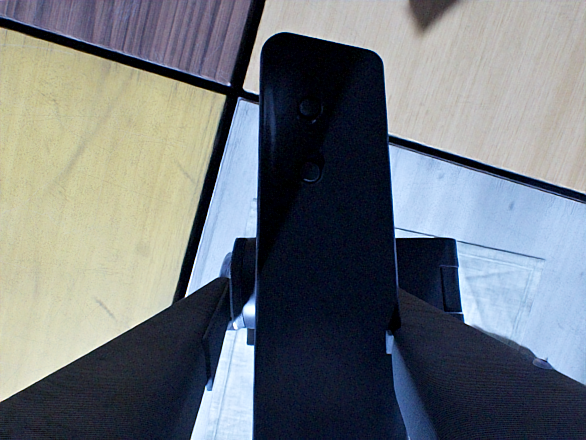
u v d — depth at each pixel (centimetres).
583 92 27.6
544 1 26.8
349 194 9.2
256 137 27.8
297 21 26.8
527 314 29.7
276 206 9.1
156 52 27.0
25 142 27.7
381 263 8.8
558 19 26.9
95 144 27.8
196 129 27.7
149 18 26.7
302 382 8.2
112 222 28.5
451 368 6.9
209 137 27.8
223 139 98.5
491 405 6.0
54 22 26.6
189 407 7.1
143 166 28.0
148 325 8.7
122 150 27.8
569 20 27.0
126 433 5.6
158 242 28.8
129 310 29.4
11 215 28.4
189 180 28.2
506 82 27.5
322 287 8.7
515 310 29.7
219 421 30.7
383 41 27.0
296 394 8.2
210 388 8.5
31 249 28.7
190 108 27.5
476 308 29.6
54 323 29.5
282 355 8.3
